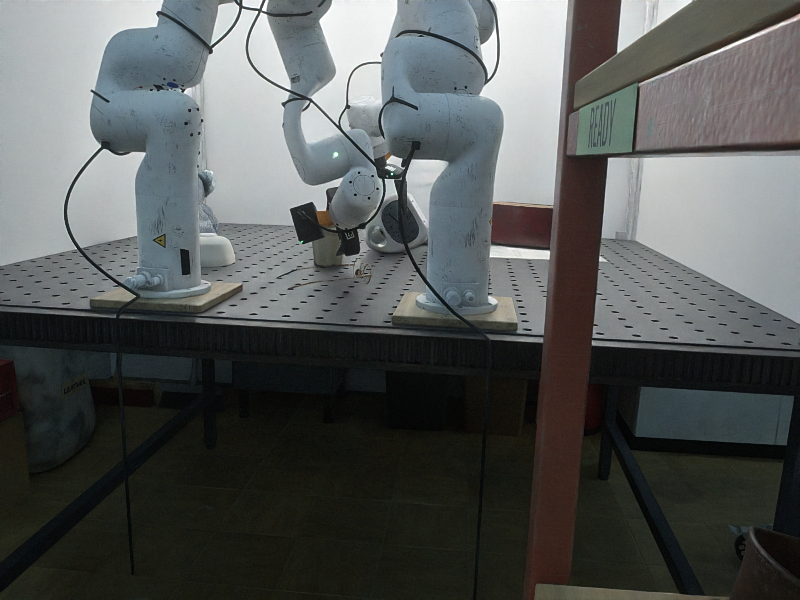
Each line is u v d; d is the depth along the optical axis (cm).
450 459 239.8
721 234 137.4
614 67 25.9
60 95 149.9
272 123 220.3
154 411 276.0
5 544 179.3
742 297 122.7
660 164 186.5
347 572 172.4
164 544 182.1
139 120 98.4
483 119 93.1
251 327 93.6
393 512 202.6
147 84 104.7
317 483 219.3
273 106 219.1
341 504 206.4
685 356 87.2
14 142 135.8
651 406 240.7
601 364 88.8
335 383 264.5
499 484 222.1
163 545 181.7
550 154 211.7
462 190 94.7
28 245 141.9
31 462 214.0
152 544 181.9
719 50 14.6
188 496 208.3
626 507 209.0
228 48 217.1
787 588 27.6
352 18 210.6
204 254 139.3
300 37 112.0
